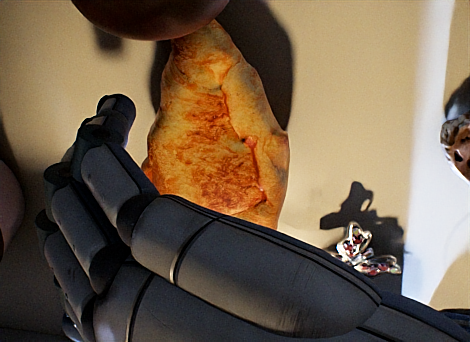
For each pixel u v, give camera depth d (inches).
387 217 12.59
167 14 7.98
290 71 10.97
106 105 8.20
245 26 10.58
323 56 10.78
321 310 5.50
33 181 12.71
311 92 11.17
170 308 6.11
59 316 14.89
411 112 11.25
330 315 5.48
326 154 11.87
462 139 10.82
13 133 12.10
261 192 10.50
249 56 10.87
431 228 12.67
